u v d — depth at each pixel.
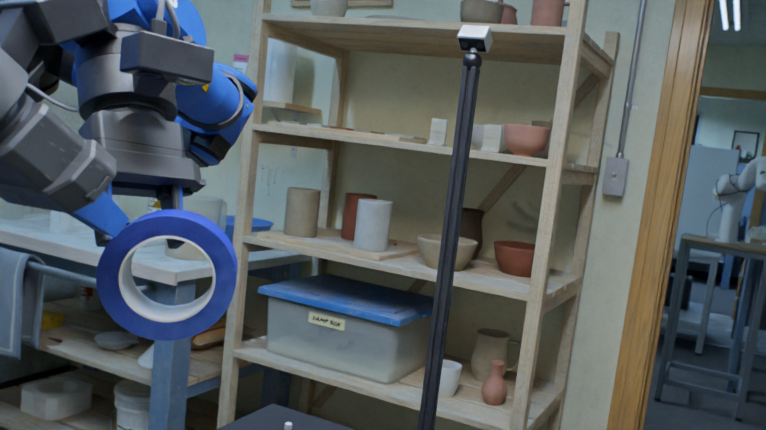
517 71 2.015
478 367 1.915
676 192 1.857
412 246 2.017
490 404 1.754
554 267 2.009
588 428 1.999
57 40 0.489
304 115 2.323
